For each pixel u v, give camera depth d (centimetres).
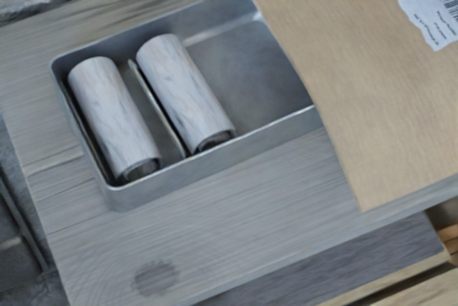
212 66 69.4
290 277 96.6
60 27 71.5
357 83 63.2
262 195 64.3
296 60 63.1
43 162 65.4
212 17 69.5
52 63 64.0
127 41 66.7
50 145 66.1
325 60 63.7
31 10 74.7
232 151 62.3
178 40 66.6
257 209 63.8
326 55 64.0
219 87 68.5
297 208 63.8
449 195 65.6
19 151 65.8
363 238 98.9
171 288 60.7
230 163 64.1
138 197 61.5
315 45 64.3
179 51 65.4
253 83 68.7
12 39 70.9
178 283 60.9
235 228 63.0
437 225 125.6
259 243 62.5
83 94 63.8
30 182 64.6
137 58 66.5
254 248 62.3
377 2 68.3
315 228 63.1
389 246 98.5
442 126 64.4
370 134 62.2
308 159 65.8
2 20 74.1
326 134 66.9
